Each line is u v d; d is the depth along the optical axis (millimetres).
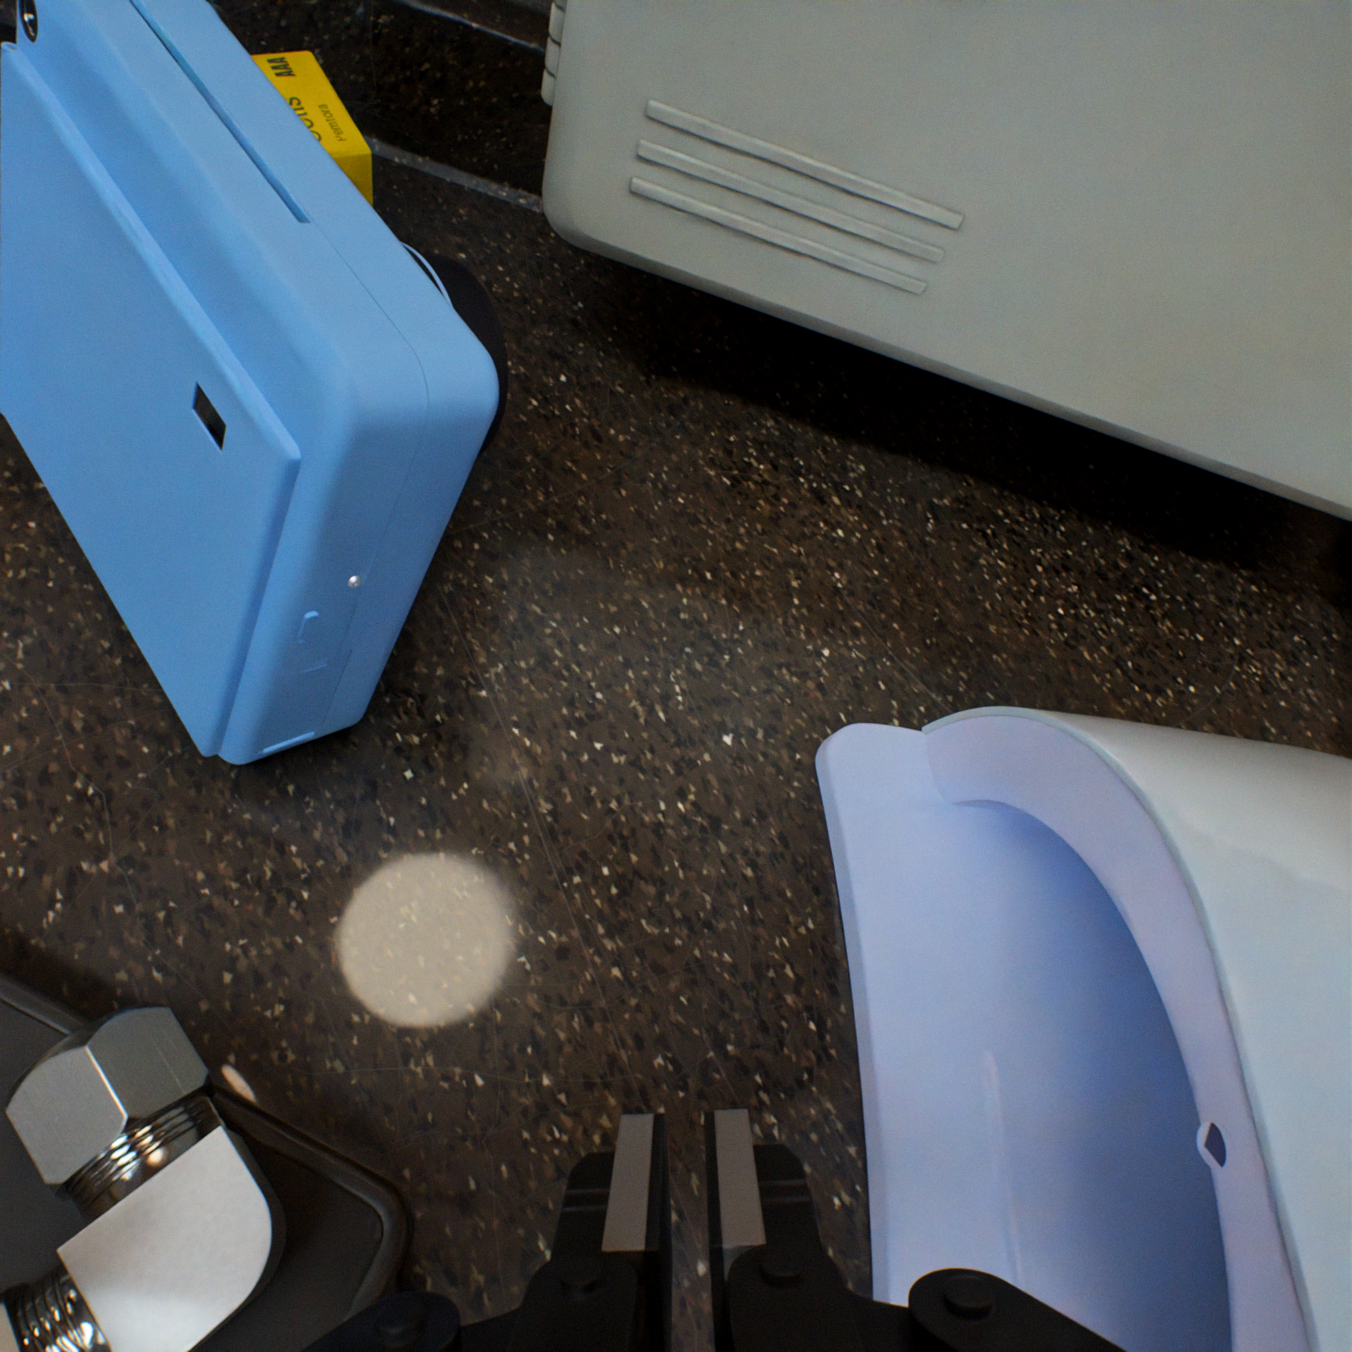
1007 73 208
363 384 160
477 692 269
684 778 271
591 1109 225
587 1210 129
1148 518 366
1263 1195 161
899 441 356
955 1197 226
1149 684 326
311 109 292
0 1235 172
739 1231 115
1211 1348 223
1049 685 316
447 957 234
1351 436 261
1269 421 263
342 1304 178
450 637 276
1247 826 196
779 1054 240
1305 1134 162
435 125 357
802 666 298
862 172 232
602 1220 126
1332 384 250
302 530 176
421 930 236
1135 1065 251
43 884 222
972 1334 94
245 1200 159
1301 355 246
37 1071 161
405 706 262
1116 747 215
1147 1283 226
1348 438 262
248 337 169
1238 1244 163
